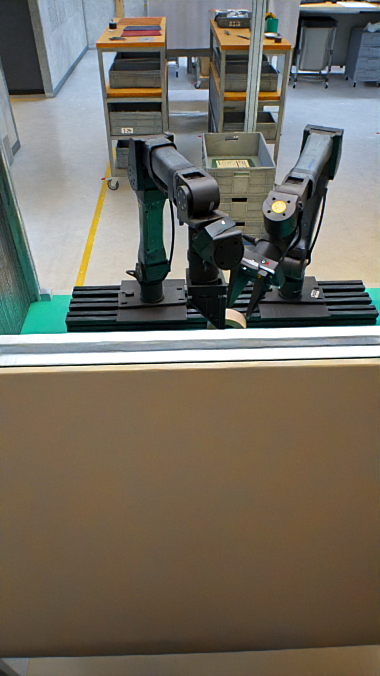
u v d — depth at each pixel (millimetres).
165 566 465
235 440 320
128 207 3630
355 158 4368
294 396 290
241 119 3615
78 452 325
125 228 3382
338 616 597
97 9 7937
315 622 611
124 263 3037
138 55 4145
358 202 3679
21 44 5695
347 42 6300
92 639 633
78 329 1250
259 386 283
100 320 1231
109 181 3805
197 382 279
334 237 3271
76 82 6560
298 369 274
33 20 5368
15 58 5798
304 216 1146
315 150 1006
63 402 288
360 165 4241
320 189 1114
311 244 1187
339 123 5137
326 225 3400
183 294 1284
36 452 323
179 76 6761
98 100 5859
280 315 1229
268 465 343
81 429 307
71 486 355
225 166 3022
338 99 5851
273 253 905
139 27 3540
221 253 765
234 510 389
